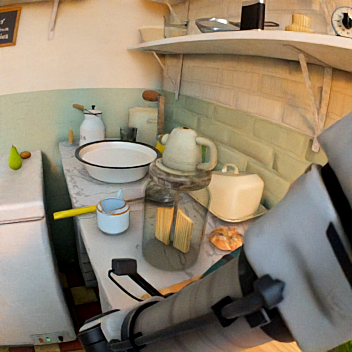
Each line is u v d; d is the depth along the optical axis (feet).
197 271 1.695
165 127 4.577
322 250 0.214
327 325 0.211
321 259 0.213
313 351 0.221
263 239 0.276
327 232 0.214
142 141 4.039
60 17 3.155
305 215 0.238
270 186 2.594
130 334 0.524
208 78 3.312
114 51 3.879
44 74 3.476
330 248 0.208
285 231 0.255
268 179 2.611
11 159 2.779
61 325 3.107
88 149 3.194
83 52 3.637
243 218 2.369
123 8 3.575
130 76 4.214
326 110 1.847
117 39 3.803
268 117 2.505
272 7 2.088
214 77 3.196
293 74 2.107
